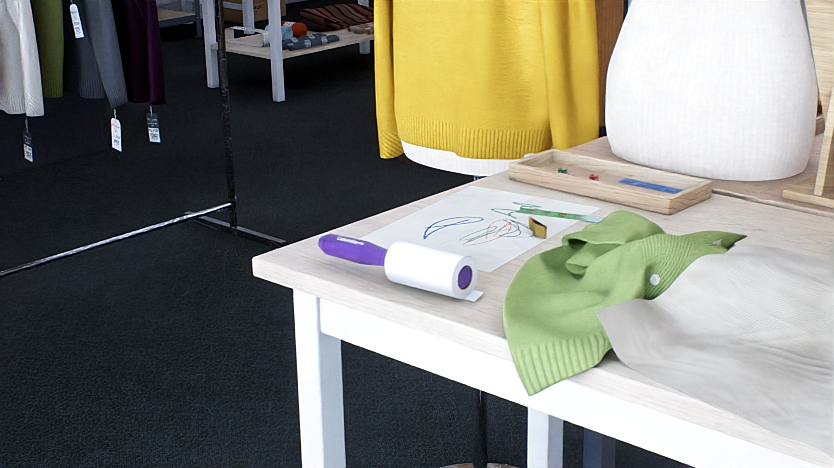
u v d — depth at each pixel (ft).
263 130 19.547
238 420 10.748
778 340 4.603
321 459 5.799
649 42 6.606
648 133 6.658
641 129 6.686
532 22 7.769
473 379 5.076
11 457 10.227
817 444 3.924
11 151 17.566
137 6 12.504
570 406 4.780
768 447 4.098
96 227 15.447
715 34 6.380
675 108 6.512
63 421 10.786
